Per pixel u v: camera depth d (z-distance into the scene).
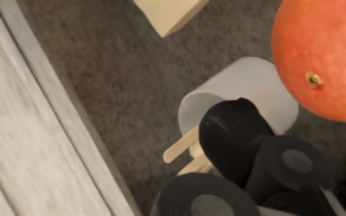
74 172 0.655
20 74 0.630
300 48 0.321
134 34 0.559
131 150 0.529
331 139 0.467
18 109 0.627
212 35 0.497
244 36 0.475
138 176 0.529
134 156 0.530
